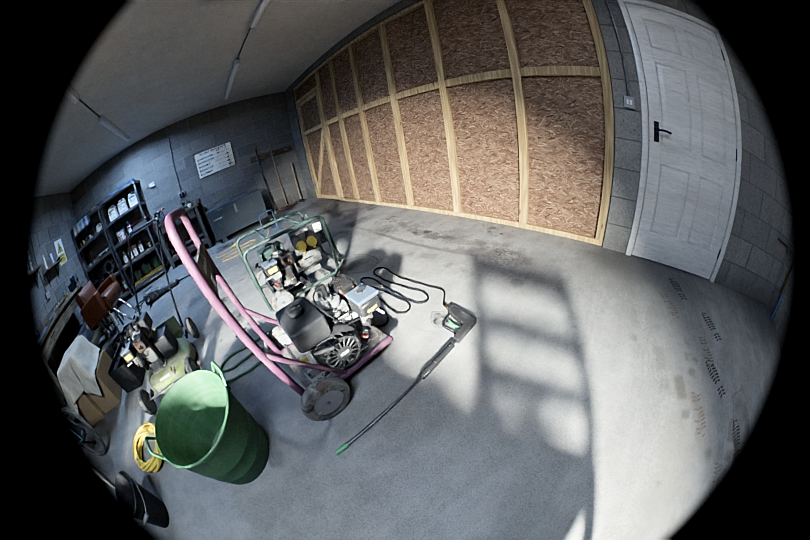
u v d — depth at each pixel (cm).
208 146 304.8
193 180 301.6
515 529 31.2
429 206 280.6
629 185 119.2
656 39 42.3
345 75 262.8
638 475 26.9
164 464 34.3
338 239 245.5
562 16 86.5
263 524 31.4
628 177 117.4
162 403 44.3
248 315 84.4
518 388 80.1
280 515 37.5
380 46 205.2
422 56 184.8
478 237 201.9
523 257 163.5
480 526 35.6
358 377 97.5
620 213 133.1
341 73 265.3
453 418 74.9
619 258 137.9
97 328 96.9
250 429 58.0
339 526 38.0
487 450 60.7
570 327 100.0
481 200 228.8
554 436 57.7
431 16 147.4
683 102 55.4
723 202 55.8
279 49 193.7
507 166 192.9
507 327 110.5
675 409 38.4
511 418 69.5
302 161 444.9
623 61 74.4
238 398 84.8
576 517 26.4
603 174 136.3
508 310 120.8
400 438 70.2
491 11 118.0
